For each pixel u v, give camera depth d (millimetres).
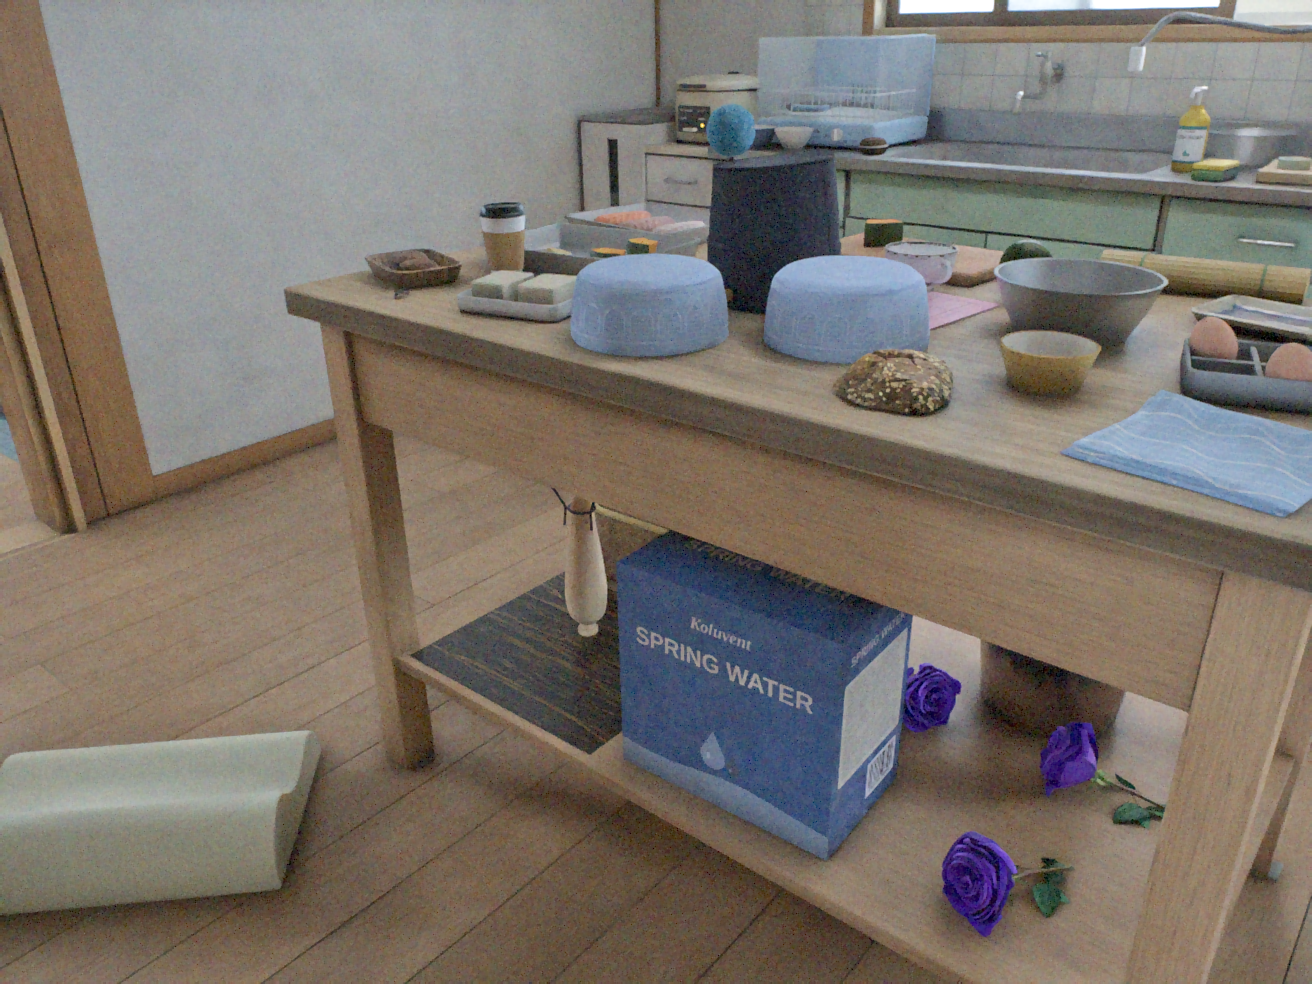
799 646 1204
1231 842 876
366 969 1439
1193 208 2483
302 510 2815
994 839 1330
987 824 1355
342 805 1744
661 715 1400
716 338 1191
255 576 2480
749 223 1282
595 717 1574
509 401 1316
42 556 2591
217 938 1493
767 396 1030
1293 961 1428
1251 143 2590
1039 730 1504
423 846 1654
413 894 1563
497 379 1317
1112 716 1505
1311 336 1132
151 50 2588
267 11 2787
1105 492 814
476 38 3330
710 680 1317
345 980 1423
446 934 1493
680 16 3872
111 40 2512
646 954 1455
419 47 3177
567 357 1163
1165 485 821
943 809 1381
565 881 1582
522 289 1317
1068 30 3031
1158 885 935
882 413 981
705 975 1422
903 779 1437
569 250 1695
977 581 962
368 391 1518
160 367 2813
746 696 1286
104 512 2785
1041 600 926
